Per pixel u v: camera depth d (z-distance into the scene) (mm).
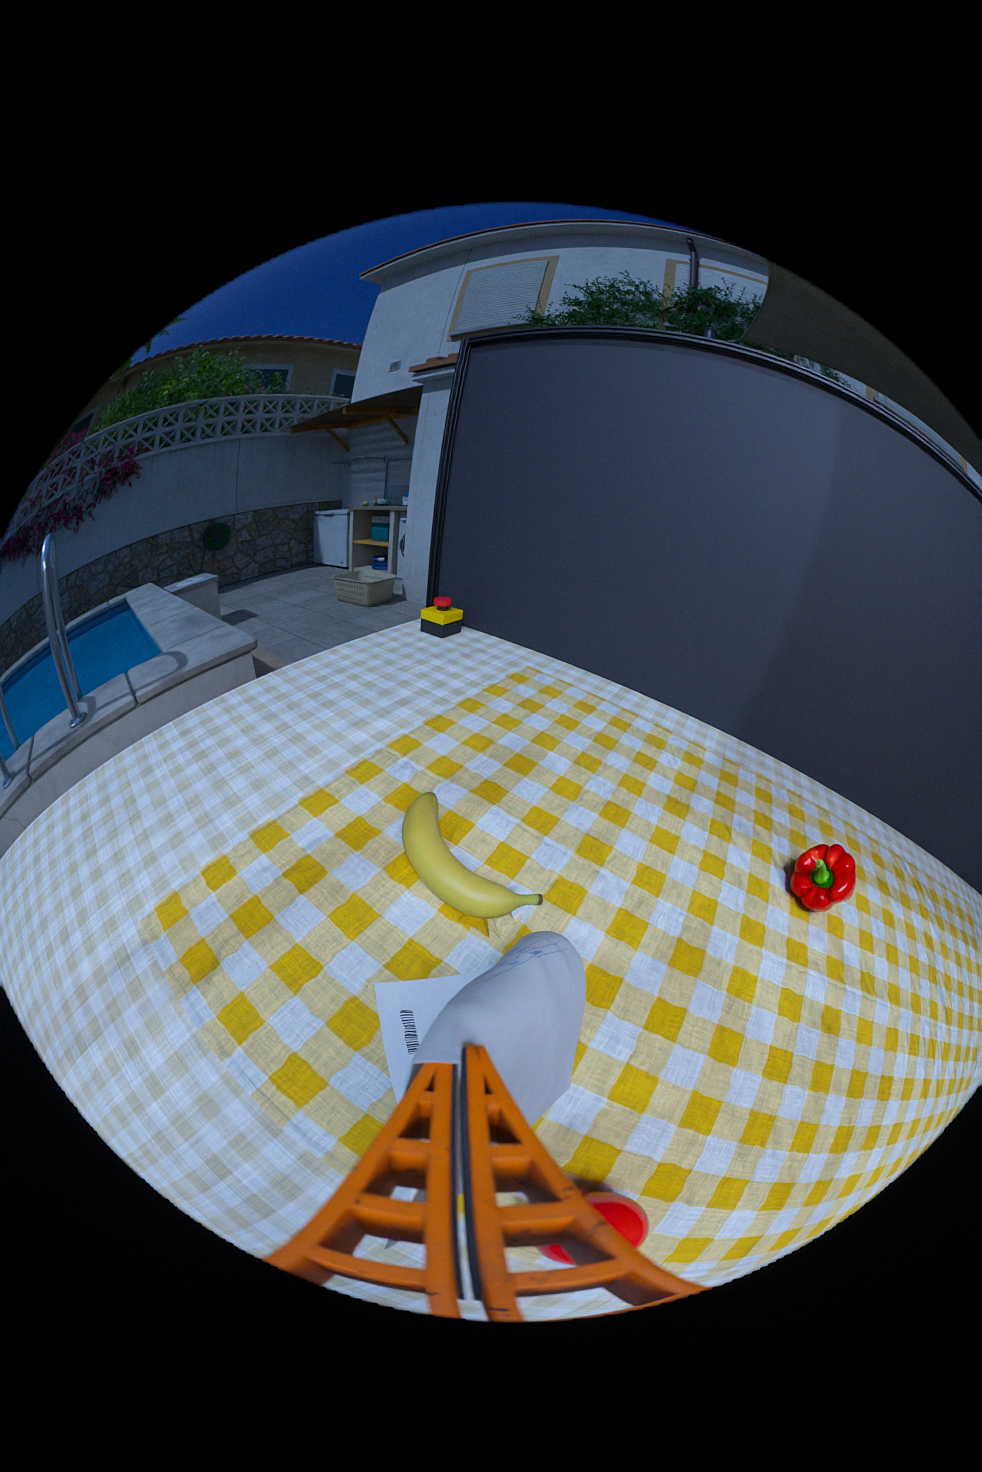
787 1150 125
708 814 459
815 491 352
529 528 655
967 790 356
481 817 399
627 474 508
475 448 605
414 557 3027
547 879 351
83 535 1349
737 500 438
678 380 355
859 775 520
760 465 382
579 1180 137
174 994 175
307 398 2859
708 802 479
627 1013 251
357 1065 189
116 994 140
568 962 209
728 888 365
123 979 155
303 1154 119
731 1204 94
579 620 706
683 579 561
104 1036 99
